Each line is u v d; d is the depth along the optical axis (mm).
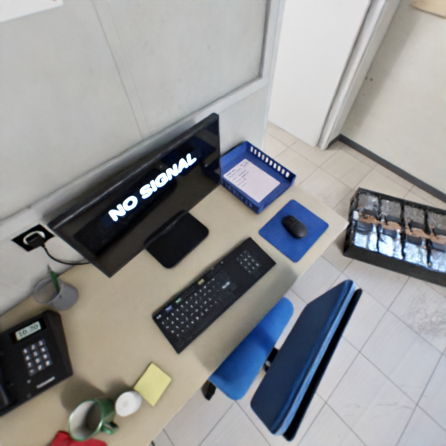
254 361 1017
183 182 805
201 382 744
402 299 1616
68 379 744
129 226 727
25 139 577
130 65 638
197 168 819
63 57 534
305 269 932
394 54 1687
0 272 742
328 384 1371
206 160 832
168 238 974
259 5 805
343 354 1448
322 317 646
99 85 616
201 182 888
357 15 1484
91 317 833
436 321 1551
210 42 761
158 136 824
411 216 1779
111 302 859
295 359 622
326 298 726
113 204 631
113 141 737
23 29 468
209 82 855
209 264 937
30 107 547
